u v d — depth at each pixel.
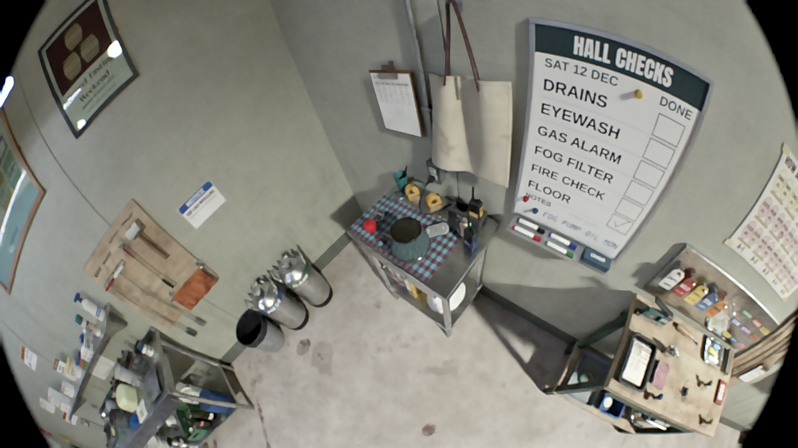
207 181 1.174
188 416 1.193
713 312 0.320
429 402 1.345
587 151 0.554
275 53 1.145
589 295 0.918
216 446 1.183
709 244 0.324
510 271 1.289
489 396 1.277
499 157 0.760
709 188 0.277
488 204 1.056
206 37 0.803
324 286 1.921
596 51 0.357
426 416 1.285
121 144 0.683
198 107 0.963
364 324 1.819
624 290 0.728
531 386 1.236
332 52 0.999
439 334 1.646
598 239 0.703
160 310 1.101
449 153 0.898
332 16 0.815
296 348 1.777
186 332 1.271
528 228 0.893
